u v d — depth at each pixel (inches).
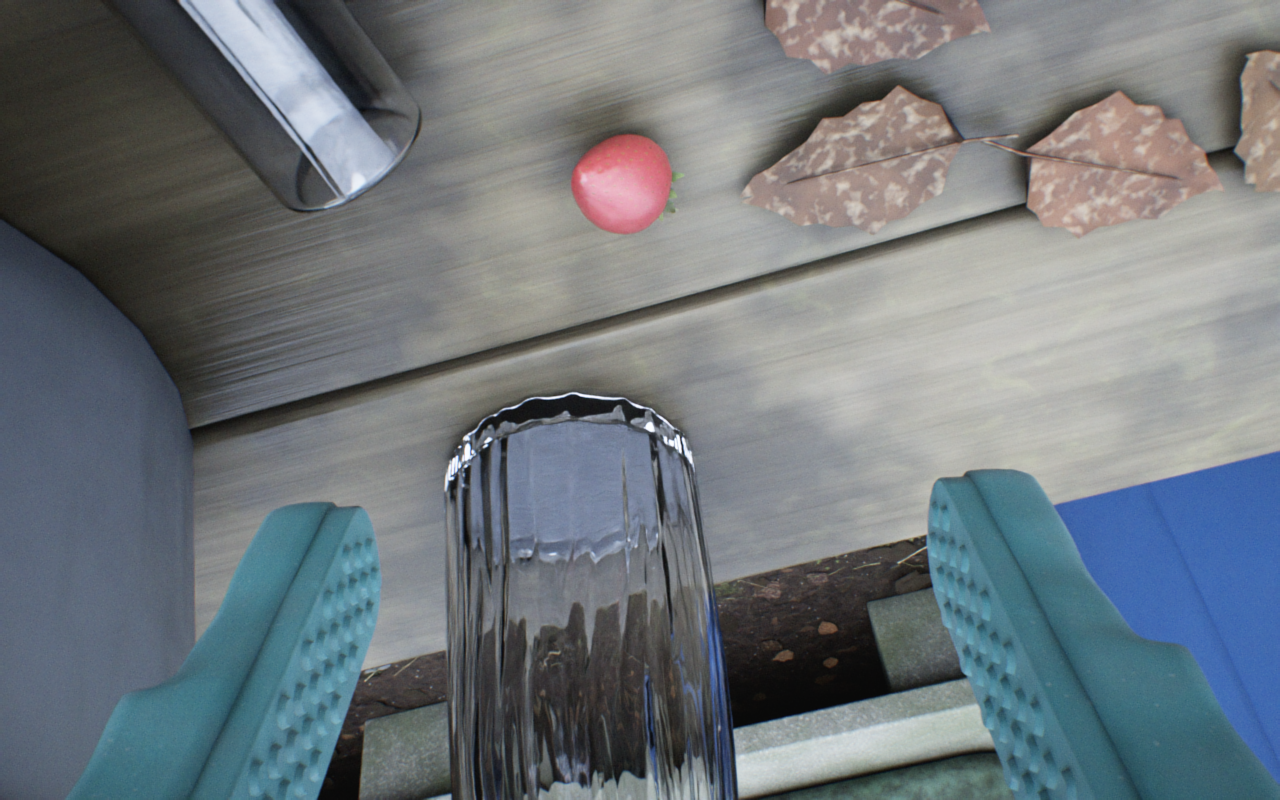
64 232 11.42
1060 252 12.85
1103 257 12.97
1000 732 4.41
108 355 11.31
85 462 10.03
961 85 11.24
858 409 14.32
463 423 13.82
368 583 5.35
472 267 12.19
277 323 12.48
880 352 13.66
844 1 10.36
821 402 14.17
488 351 13.35
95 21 9.96
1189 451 15.53
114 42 10.11
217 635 4.46
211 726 3.96
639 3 10.33
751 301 12.91
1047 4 10.73
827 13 10.41
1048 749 3.92
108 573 9.55
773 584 70.18
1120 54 11.17
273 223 11.58
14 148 10.72
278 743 4.16
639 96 10.97
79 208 11.25
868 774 67.76
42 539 8.96
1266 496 40.25
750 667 76.72
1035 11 10.76
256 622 4.50
